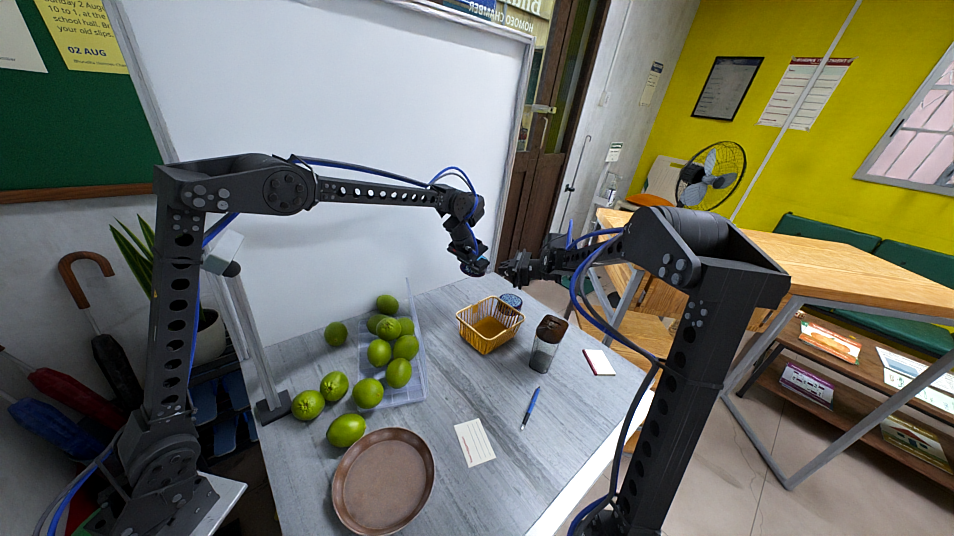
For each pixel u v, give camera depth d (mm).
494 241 1190
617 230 427
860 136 1965
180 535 441
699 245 307
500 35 798
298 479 544
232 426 1210
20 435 807
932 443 1464
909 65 1778
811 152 2135
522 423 678
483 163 981
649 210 324
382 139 739
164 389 378
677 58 2532
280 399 658
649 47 2197
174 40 468
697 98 2522
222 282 642
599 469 622
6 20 628
